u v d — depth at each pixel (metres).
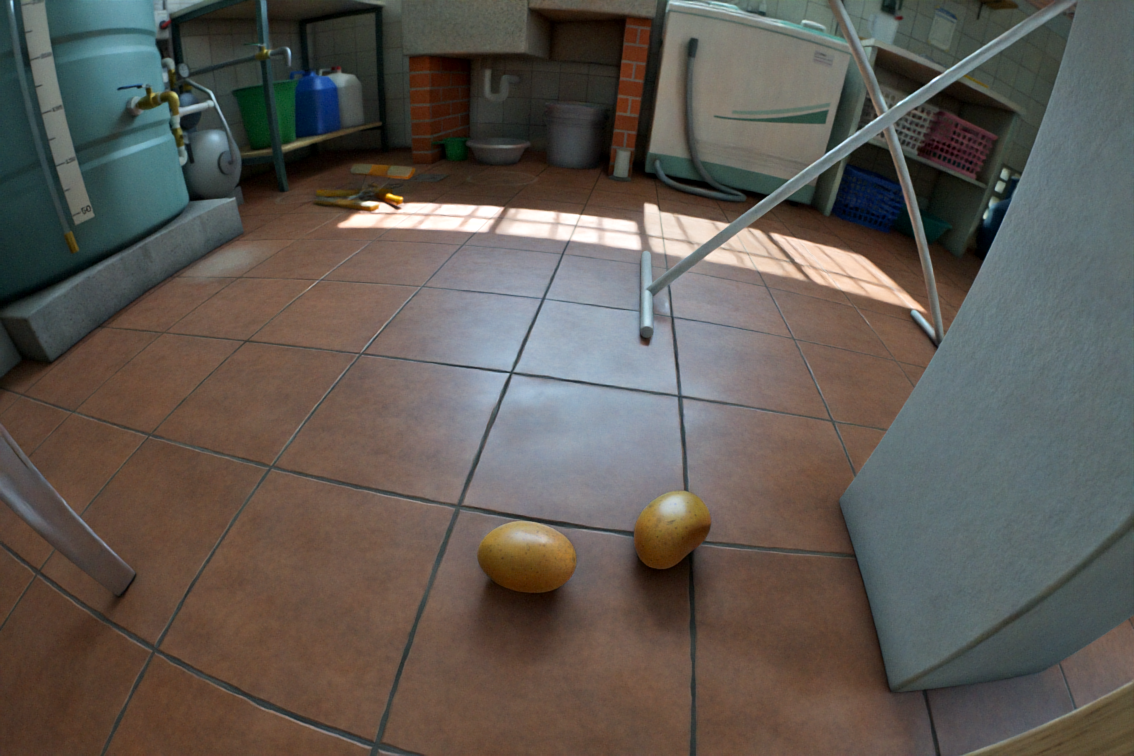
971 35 1.369
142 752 0.215
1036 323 0.234
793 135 1.624
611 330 0.768
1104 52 0.127
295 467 0.476
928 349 0.886
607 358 0.701
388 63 1.925
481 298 0.821
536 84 1.989
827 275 1.152
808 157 1.675
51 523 0.233
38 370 0.550
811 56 1.382
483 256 0.981
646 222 1.299
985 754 0.142
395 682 0.319
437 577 0.399
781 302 0.950
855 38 0.531
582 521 0.466
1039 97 1.439
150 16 0.564
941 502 0.325
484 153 1.801
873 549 0.416
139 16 0.518
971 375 0.306
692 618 0.390
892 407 0.684
